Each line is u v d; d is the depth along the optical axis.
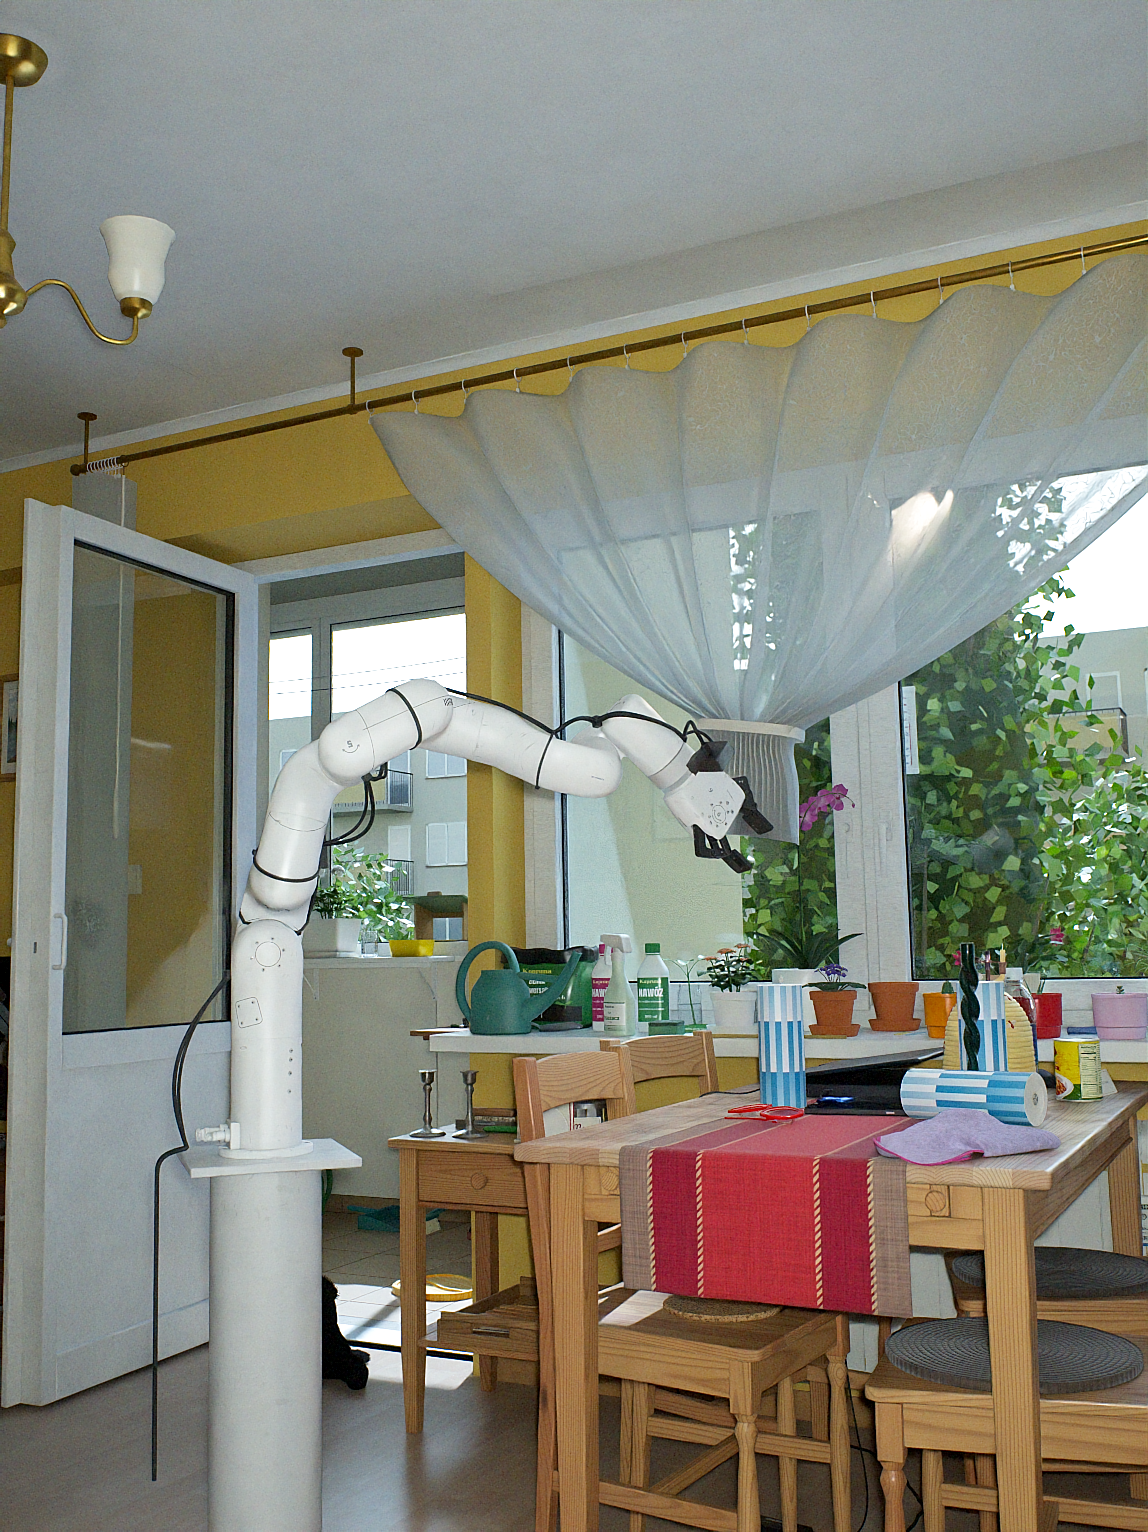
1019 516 2.819
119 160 2.696
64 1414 3.237
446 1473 2.839
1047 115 2.605
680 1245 1.913
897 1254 1.778
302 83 2.469
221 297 3.277
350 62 2.413
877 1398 1.852
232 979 1.956
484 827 3.638
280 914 2.074
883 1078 2.629
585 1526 1.986
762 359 3.279
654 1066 2.859
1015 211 2.952
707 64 2.438
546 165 2.749
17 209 2.865
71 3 2.242
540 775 2.029
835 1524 2.304
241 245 3.036
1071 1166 1.839
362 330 3.470
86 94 2.484
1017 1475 1.731
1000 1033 2.348
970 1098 2.147
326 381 3.777
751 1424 2.046
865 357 3.171
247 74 2.439
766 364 3.274
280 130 2.611
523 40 2.364
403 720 1.966
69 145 2.641
